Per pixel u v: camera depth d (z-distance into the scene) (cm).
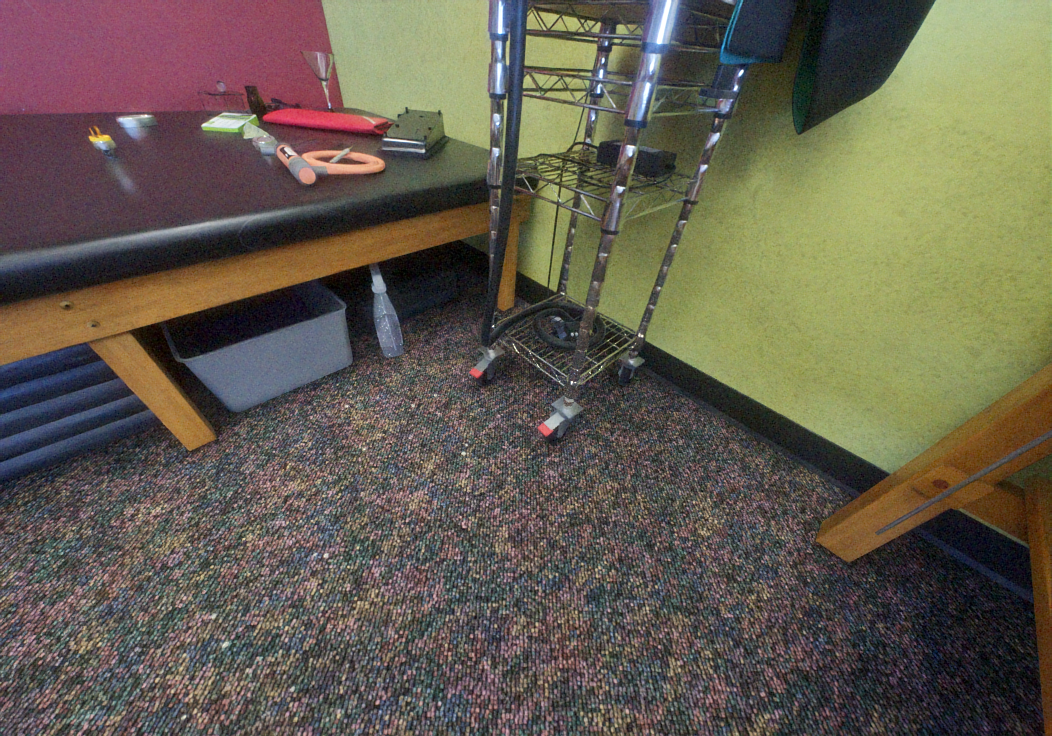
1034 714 57.9
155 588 62.3
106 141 78.1
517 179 99.3
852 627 65.3
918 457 61.5
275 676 54.9
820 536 75.4
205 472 78.9
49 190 64.0
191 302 65.6
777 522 79.5
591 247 109.7
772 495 84.5
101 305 57.7
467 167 96.3
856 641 63.7
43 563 63.9
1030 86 48.2
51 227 53.4
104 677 53.5
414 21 121.2
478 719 53.0
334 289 120.8
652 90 44.1
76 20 117.3
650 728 53.6
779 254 76.3
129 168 76.1
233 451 83.2
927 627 66.2
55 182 67.1
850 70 51.2
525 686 56.1
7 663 53.9
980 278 58.3
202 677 54.3
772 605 67.1
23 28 111.8
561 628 62.1
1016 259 55.0
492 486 81.2
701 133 76.9
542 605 64.5
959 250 58.6
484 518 75.6
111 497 73.4
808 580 70.9
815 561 73.7
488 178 69.1
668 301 99.3
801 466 91.4
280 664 56.0
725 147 75.0
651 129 83.6
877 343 71.2
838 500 84.8
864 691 58.6
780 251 76.0
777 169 70.5
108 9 120.2
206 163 82.6
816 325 77.1
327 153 89.1
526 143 110.2
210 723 50.8
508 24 54.7
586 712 54.4
